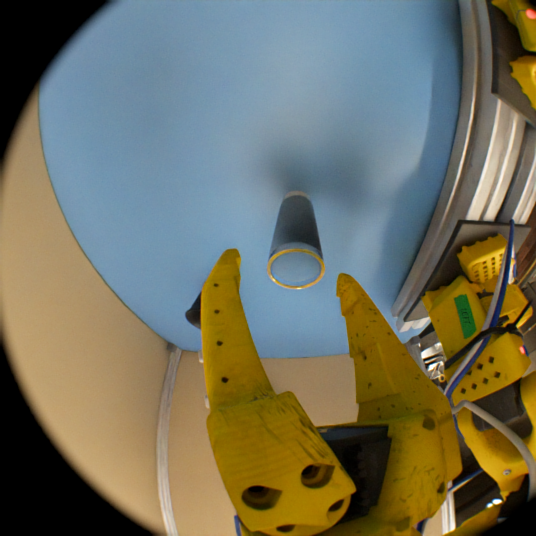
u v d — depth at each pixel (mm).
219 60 62
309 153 114
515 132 61
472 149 94
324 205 142
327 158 117
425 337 1644
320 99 90
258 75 75
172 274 177
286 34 57
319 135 106
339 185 131
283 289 204
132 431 106
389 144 112
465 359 72
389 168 124
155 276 177
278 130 102
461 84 73
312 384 326
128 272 168
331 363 363
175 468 115
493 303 73
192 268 173
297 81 81
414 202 144
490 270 118
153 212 125
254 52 64
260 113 93
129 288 190
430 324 1718
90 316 130
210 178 116
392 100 90
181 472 113
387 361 53
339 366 357
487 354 64
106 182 92
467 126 86
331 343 325
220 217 139
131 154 87
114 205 109
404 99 89
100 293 162
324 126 103
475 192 97
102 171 84
